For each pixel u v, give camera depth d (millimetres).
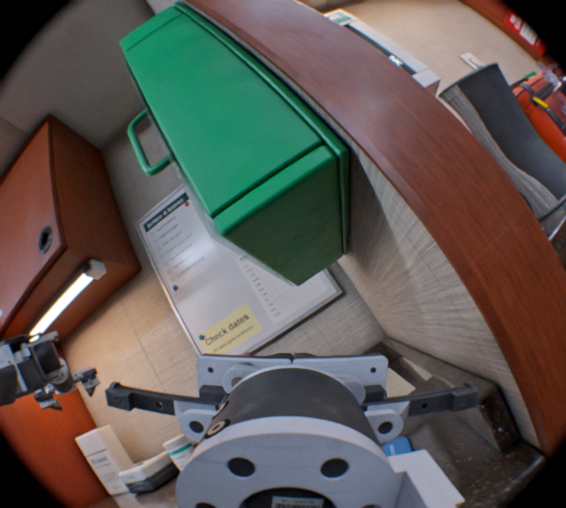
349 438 56
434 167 137
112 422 766
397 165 141
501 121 362
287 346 722
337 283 729
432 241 145
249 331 733
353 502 53
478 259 125
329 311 720
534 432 107
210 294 769
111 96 811
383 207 187
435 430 237
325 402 74
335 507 56
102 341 822
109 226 776
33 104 595
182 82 203
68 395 744
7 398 240
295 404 70
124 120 942
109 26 567
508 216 125
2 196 652
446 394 117
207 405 119
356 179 202
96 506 459
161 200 868
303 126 174
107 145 976
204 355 136
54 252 530
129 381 780
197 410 106
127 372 786
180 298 783
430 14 850
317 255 344
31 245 555
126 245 818
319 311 724
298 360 132
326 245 328
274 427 57
